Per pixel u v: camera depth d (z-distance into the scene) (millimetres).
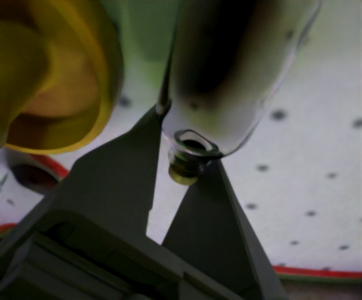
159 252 64
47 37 120
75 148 144
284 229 203
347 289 246
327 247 211
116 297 57
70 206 54
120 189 68
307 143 148
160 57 128
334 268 232
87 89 136
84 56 124
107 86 116
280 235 209
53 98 143
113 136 166
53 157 187
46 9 111
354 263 223
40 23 116
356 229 191
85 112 145
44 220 55
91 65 126
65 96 141
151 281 68
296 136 146
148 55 128
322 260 225
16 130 154
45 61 123
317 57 117
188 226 129
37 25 117
